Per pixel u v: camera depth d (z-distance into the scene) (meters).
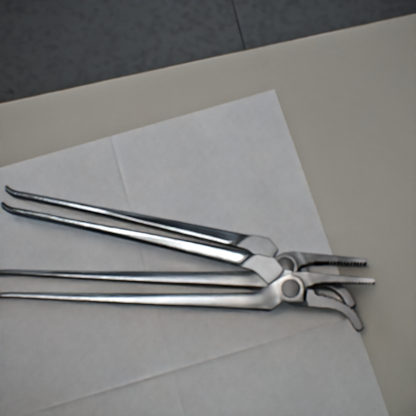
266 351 0.449
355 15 1.377
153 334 0.457
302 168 0.486
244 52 0.517
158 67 1.368
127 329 0.459
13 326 0.464
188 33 1.387
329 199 0.478
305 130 0.495
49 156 0.500
